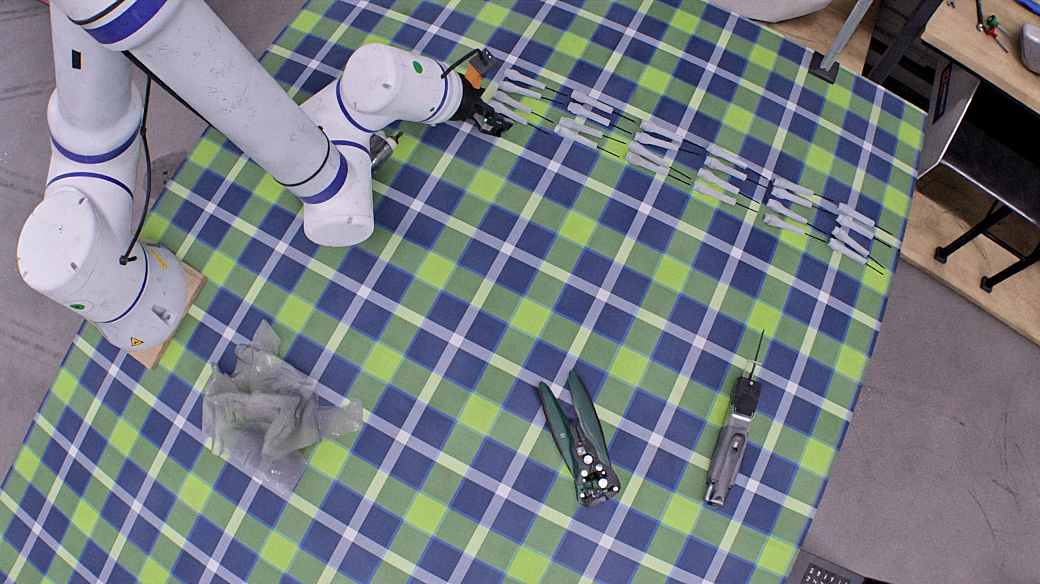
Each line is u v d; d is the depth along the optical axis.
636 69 1.223
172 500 0.959
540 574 0.935
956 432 1.834
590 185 1.141
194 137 2.173
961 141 1.562
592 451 0.977
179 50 0.535
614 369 1.038
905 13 1.878
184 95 0.596
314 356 1.042
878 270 1.093
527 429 1.007
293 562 0.935
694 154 1.163
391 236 1.110
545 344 1.051
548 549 0.948
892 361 1.915
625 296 1.077
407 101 0.889
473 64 1.010
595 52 1.235
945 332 1.945
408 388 1.027
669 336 1.055
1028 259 1.711
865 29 1.735
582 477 0.966
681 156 1.162
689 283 1.084
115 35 0.469
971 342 1.932
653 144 1.160
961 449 1.815
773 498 0.969
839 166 1.161
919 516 1.751
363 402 1.019
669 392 1.026
